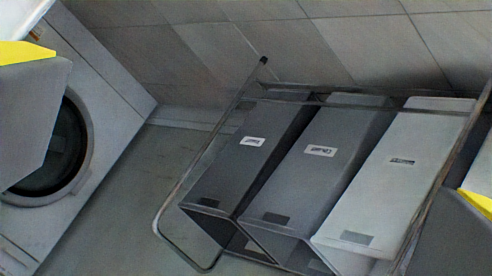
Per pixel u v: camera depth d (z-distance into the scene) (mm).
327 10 1994
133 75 3149
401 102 2178
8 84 57
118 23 2792
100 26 2905
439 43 1853
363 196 1786
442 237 72
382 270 1911
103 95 3021
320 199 1864
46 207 2899
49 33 2843
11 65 61
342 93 2115
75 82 2933
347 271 1878
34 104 67
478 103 1718
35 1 788
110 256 2731
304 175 1960
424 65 1964
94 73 2985
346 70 2199
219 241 2304
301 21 2107
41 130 73
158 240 2627
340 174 1890
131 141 3190
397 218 1675
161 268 2516
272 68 2432
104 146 3045
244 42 2388
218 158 2237
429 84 2024
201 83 2837
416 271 76
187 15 2444
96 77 2993
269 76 2489
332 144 1985
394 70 2059
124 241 2742
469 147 1790
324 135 2029
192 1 2349
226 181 2132
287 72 2399
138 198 2873
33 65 65
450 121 1796
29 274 2873
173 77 2935
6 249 2775
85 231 2939
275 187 1990
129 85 3100
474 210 69
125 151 3164
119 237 2777
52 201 2870
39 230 2889
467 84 1931
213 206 2272
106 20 2827
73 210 2978
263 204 1968
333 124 2041
